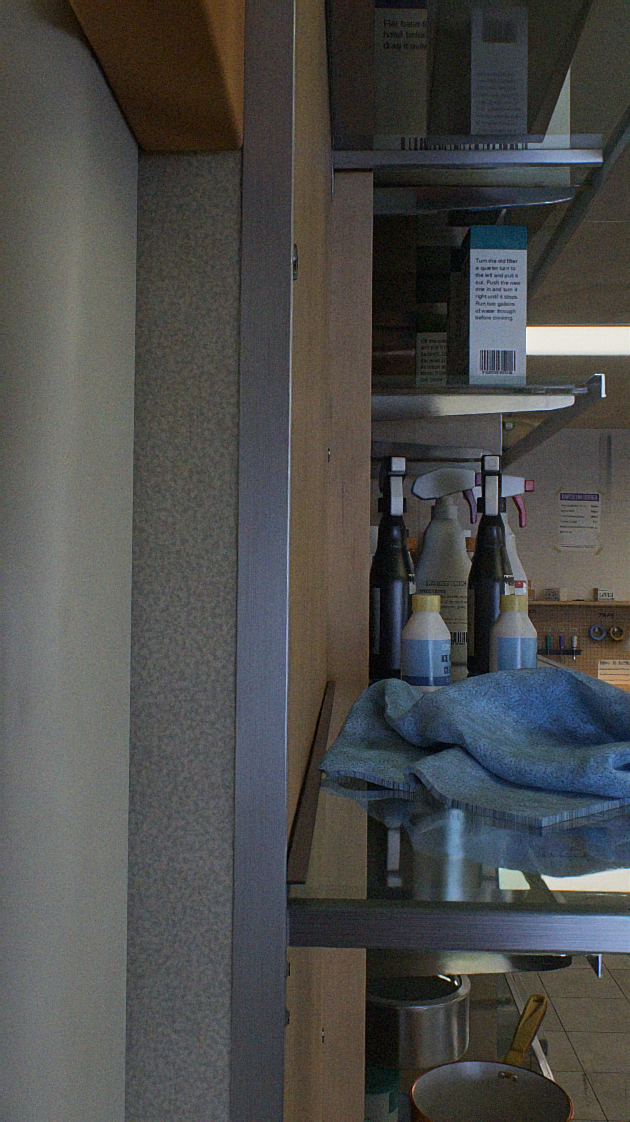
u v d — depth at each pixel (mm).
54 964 282
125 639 352
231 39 326
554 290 3748
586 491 7070
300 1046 554
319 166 717
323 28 775
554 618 7038
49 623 281
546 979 4486
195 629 366
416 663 982
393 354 1889
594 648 7022
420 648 981
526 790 514
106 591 324
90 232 299
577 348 4702
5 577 275
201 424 368
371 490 1885
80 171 292
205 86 317
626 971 4586
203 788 365
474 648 1188
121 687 346
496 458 1174
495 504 1184
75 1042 292
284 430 365
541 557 7075
